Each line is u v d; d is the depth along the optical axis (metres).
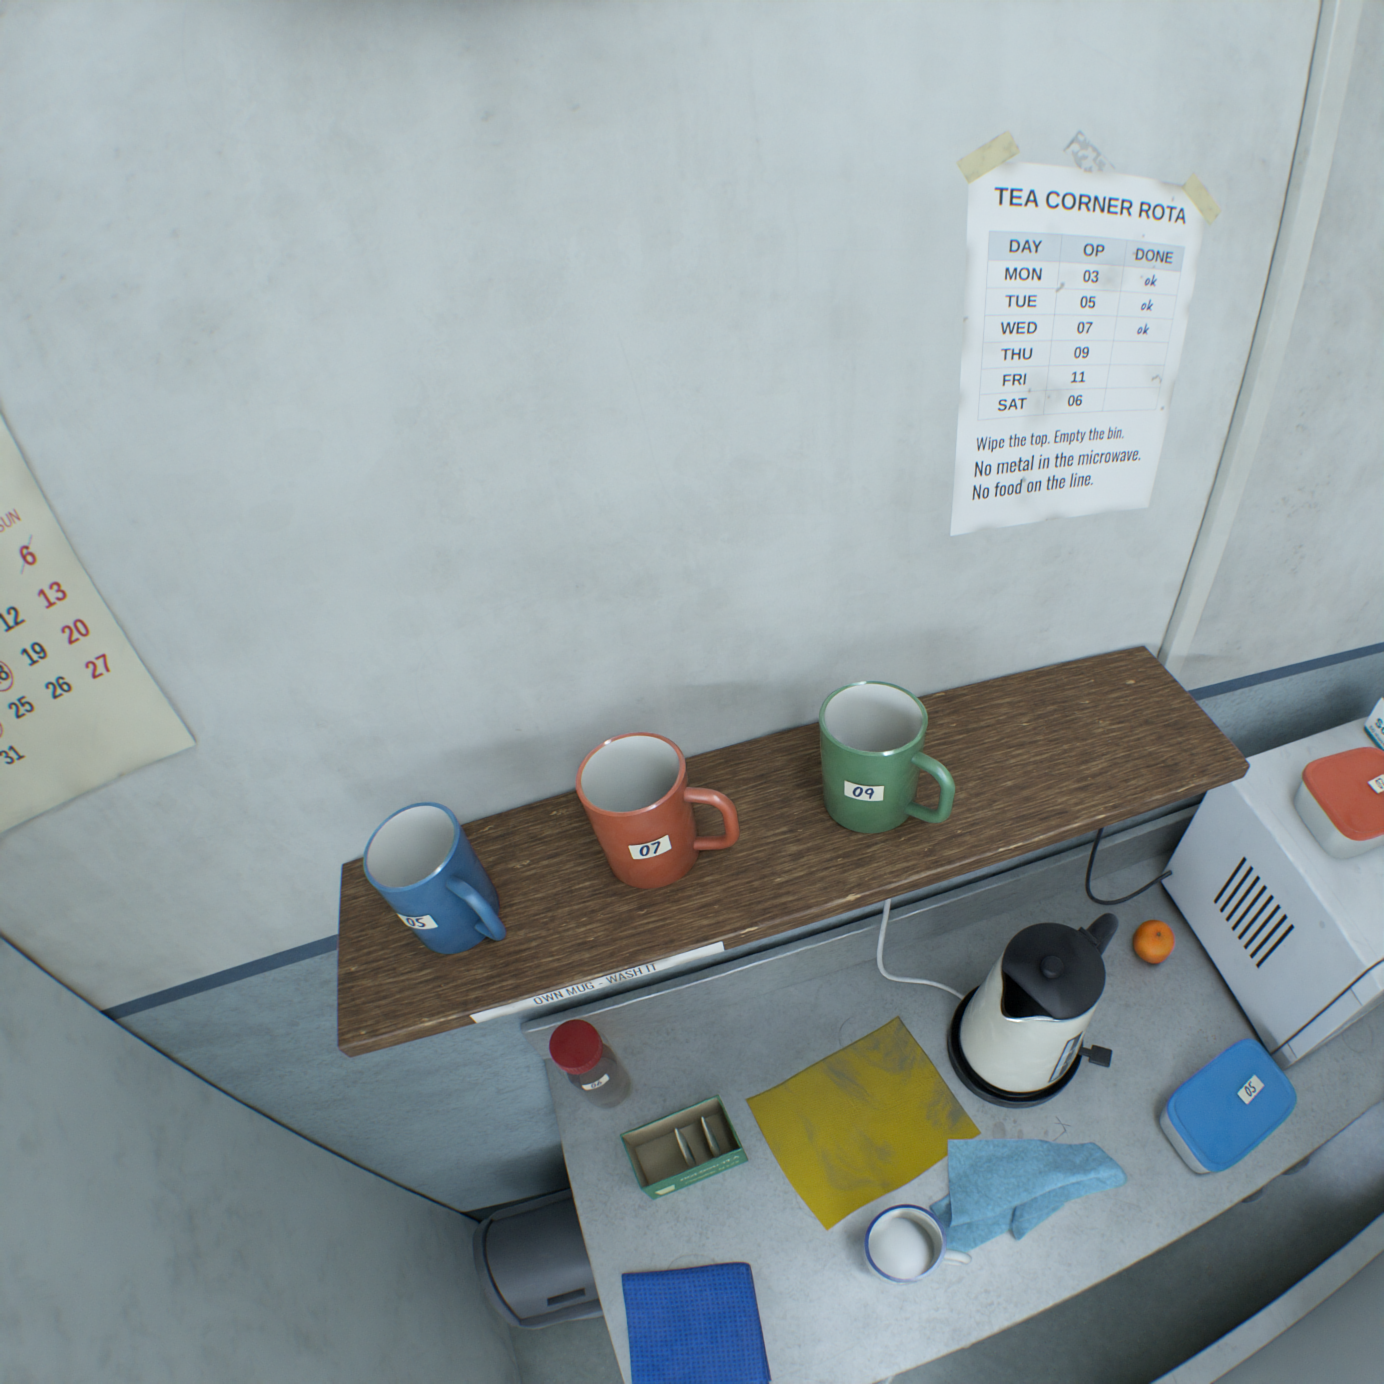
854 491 0.511
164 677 0.395
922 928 1.017
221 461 0.317
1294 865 0.792
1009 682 0.709
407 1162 1.150
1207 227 0.392
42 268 0.178
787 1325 0.745
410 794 0.574
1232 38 0.267
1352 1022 0.874
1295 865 0.791
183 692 0.411
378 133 0.223
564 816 0.617
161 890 0.524
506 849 0.597
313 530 0.379
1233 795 0.873
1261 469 0.604
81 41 0.107
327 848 0.578
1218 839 0.925
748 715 0.650
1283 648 0.858
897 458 0.499
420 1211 1.246
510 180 0.272
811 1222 0.821
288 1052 0.781
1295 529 0.686
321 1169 0.959
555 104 0.247
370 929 0.550
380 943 0.542
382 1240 1.053
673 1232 0.812
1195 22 0.258
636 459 0.437
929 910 0.984
